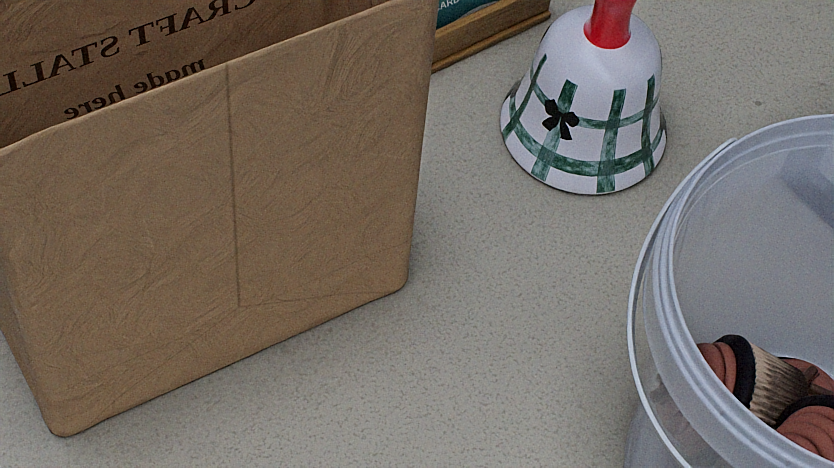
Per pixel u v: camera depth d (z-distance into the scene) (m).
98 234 0.662
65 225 0.645
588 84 0.840
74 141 0.606
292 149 0.689
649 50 0.850
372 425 0.798
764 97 0.945
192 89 0.620
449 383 0.815
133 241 0.680
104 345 0.733
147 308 0.728
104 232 0.663
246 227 0.718
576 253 0.869
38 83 0.746
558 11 0.974
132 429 0.788
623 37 0.839
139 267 0.698
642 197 0.895
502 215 0.880
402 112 0.711
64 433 0.775
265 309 0.787
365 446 0.791
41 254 0.651
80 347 0.724
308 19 0.817
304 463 0.783
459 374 0.819
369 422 0.799
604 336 0.839
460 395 0.812
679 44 0.965
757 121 0.933
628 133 0.868
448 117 0.919
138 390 0.782
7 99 0.744
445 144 0.907
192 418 0.793
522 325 0.839
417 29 0.666
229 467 0.779
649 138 0.886
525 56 0.951
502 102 0.928
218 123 0.646
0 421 0.785
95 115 0.601
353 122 0.698
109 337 0.730
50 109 0.765
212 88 0.626
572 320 0.843
